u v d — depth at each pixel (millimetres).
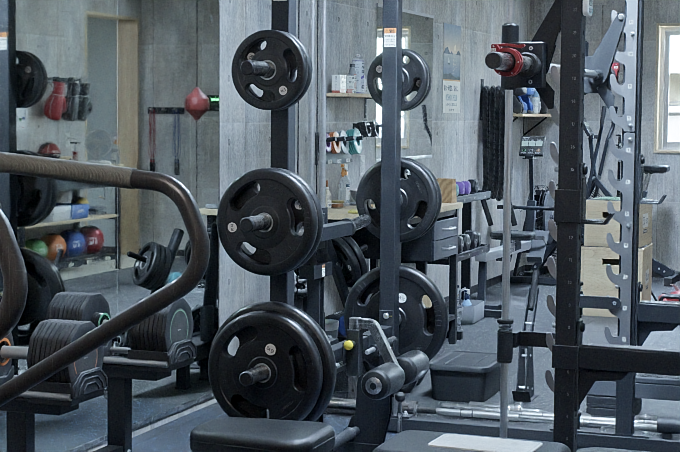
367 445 5549
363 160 8480
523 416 6257
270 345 4876
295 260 4838
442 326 6113
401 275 6158
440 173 9970
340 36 8087
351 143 8161
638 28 5671
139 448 5800
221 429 3971
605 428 6246
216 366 4945
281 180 4836
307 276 5512
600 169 11973
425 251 8014
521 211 12202
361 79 8109
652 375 6369
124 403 4509
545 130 12256
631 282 5743
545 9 12191
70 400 3858
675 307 5699
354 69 8038
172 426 6210
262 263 4910
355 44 8316
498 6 11275
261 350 4889
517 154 12005
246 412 4956
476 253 9247
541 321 9446
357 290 6228
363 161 8480
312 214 4811
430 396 6916
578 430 5859
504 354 4754
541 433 5903
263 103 4860
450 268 8453
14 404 3967
